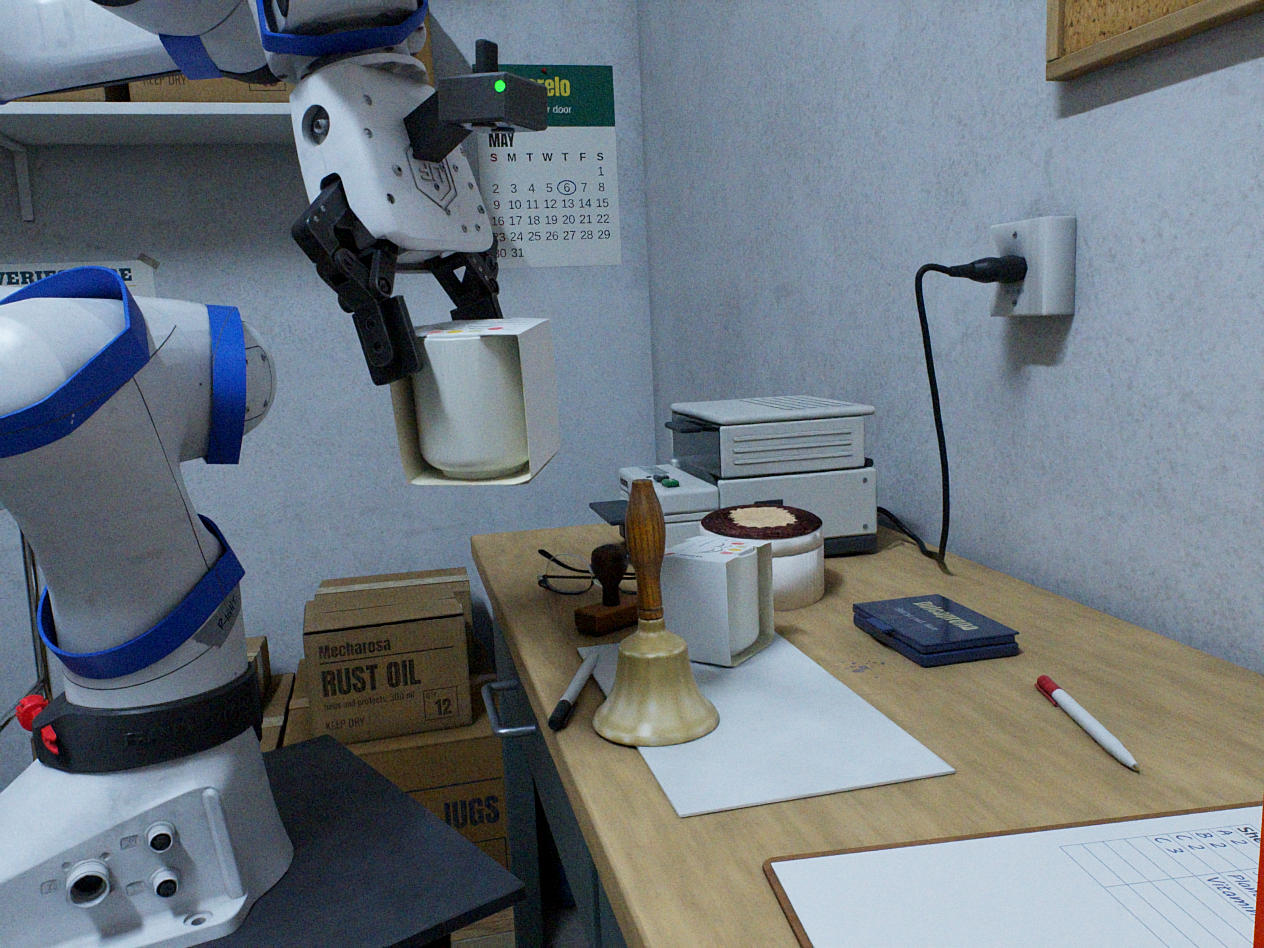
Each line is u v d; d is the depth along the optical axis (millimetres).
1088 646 776
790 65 1434
